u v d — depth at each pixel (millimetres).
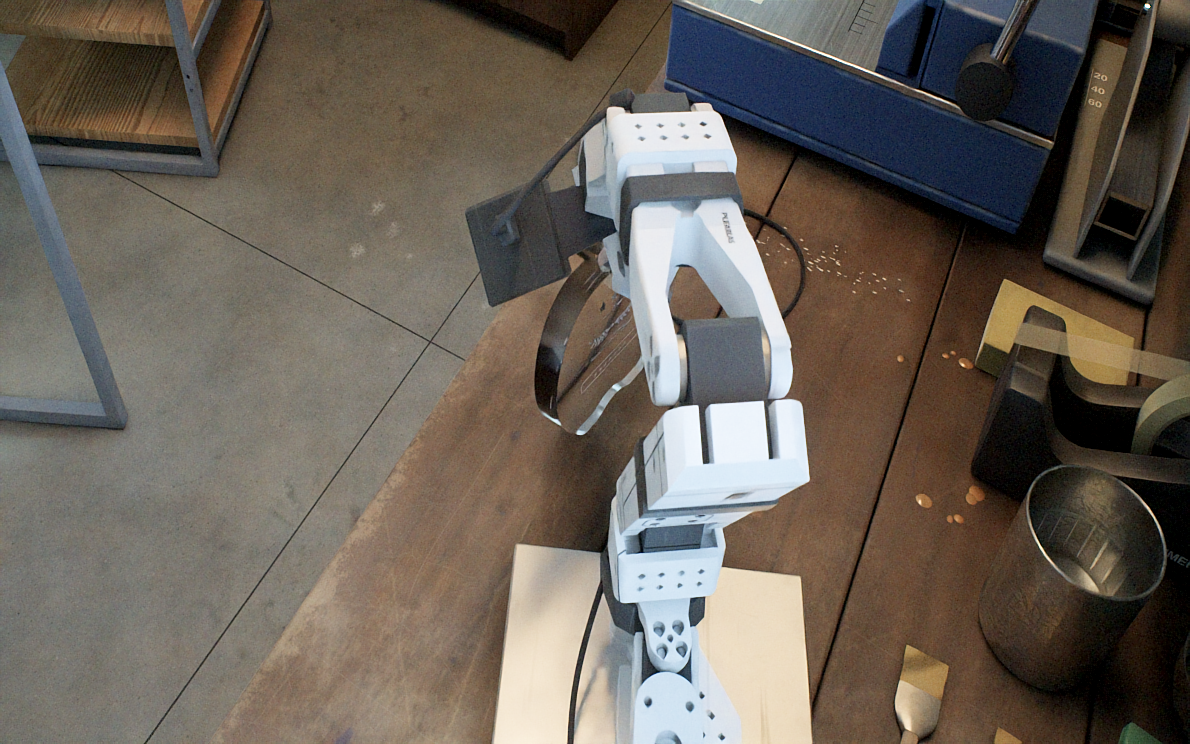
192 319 1835
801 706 561
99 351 1584
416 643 592
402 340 1830
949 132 782
